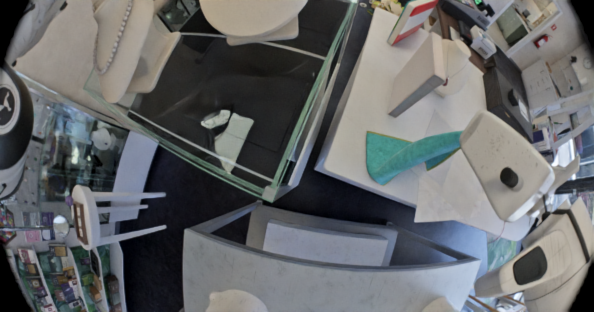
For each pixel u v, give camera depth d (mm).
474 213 344
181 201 1242
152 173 1282
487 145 72
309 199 1239
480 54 647
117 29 99
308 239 892
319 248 883
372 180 369
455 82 327
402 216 1202
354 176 371
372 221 1203
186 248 358
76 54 362
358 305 329
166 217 1218
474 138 84
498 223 330
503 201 56
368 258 864
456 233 1149
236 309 274
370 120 391
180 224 1210
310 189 1251
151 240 1177
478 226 336
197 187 1260
